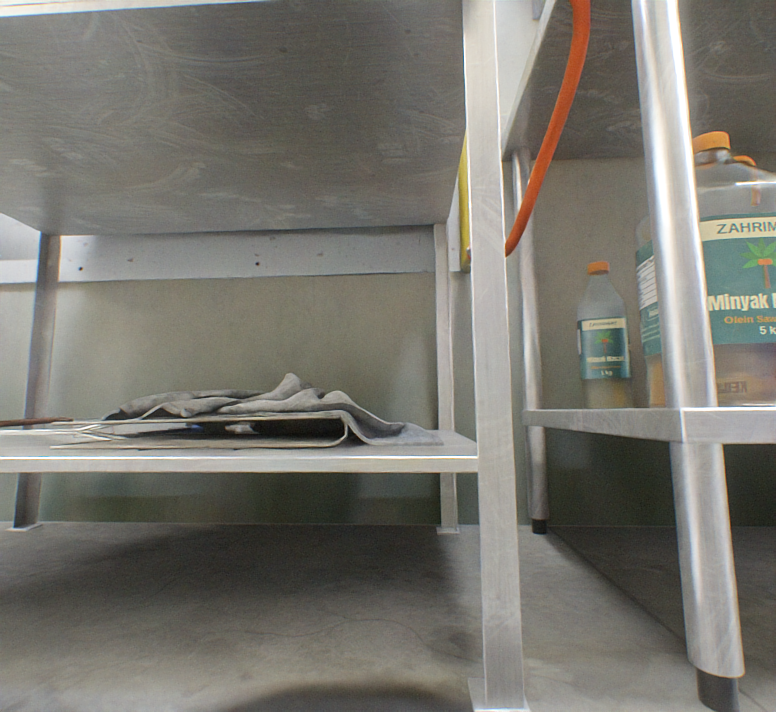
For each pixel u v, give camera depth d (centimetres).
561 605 55.2
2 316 106.5
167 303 104.4
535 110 84.3
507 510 37.5
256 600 57.4
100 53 51.5
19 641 47.5
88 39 49.5
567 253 100.2
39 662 43.4
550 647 45.4
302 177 78.9
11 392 104.0
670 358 39.6
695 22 65.4
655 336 54.7
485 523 37.5
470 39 43.0
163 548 79.8
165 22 47.4
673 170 40.5
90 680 40.4
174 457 40.3
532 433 88.8
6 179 78.8
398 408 98.2
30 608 55.5
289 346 101.4
